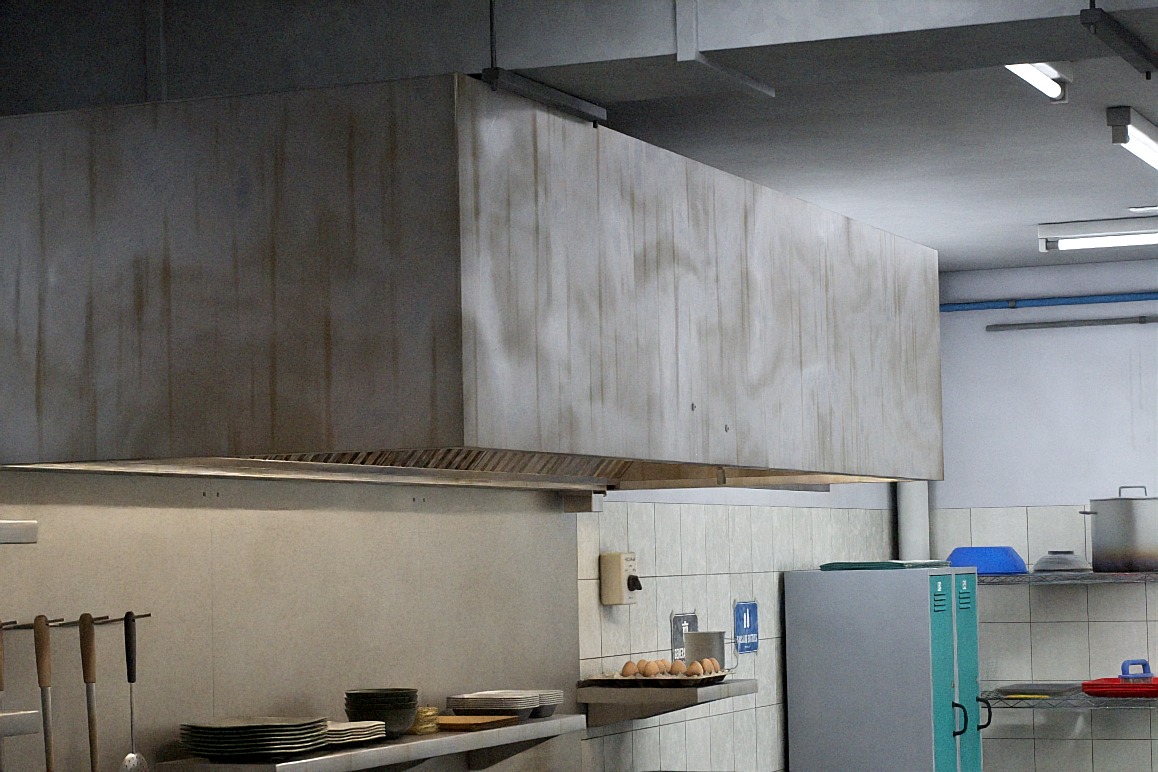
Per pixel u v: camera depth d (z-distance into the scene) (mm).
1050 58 4047
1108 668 9166
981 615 9344
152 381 4114
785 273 5335
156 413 4108
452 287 3926
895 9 3824
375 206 3981
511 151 4110
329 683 5504
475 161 3986
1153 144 6268
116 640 4772
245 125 4073
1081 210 7805
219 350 4071
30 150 4220
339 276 3999
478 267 3979
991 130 6277
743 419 5060
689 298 4815
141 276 4131
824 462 5520
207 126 4099
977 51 3977
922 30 3809
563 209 4291
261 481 5279
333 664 5523
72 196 4186
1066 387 9268
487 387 3990
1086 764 9178
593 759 6790
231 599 5151
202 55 4259
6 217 4231
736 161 6686
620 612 7003
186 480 5017
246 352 4053
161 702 4902
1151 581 8620
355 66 4153
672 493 7397
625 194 4546
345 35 4162
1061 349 9282
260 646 5247
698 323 4853
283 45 4203
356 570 5636
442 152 3943
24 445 4197
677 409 4733
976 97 5814
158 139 4131
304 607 5419
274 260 4042
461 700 5879
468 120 3969
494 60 4024
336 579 5552
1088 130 6309
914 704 8027
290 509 5383
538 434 4159
